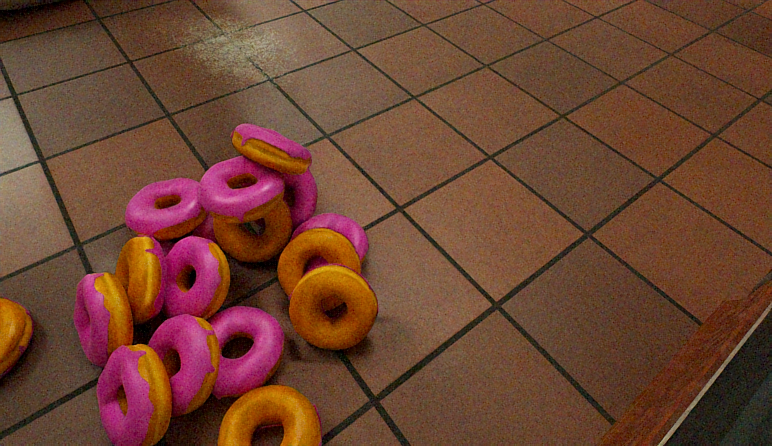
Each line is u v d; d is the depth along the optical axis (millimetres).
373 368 531
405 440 483
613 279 629
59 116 785
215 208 526
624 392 528
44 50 909
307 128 799
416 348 549
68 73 865
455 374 531
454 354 547
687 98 924
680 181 764
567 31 1077
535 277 624
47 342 530
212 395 502
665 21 1138
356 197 701
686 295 619
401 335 559
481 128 825
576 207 713
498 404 512
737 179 775
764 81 982
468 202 707
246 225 655
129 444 421
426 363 538
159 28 986
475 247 652
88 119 784
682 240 681
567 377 536
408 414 500
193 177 710
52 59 891
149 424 416
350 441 479
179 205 568
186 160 733
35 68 869
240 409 456
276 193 542
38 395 492
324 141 780
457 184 731
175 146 752
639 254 660
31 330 521
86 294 469
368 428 488
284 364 528
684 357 548
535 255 648
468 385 524
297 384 514
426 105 861
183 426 480
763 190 761
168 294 529
